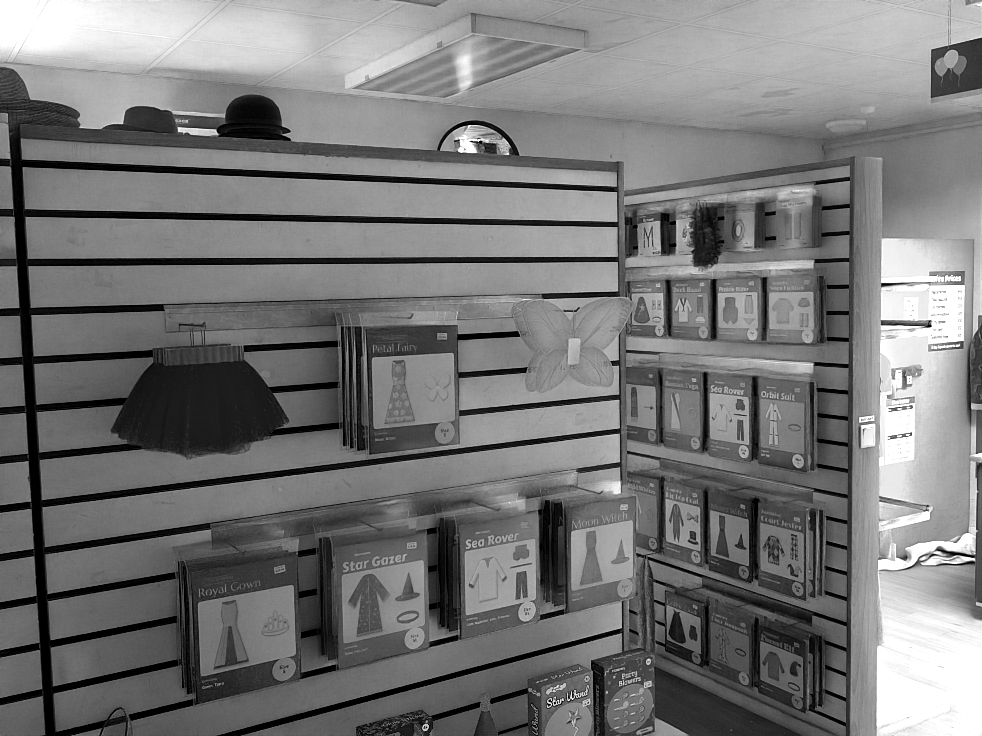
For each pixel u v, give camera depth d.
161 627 2.160
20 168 1.980
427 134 5.751
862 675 3.761
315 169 2.292
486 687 2.634
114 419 2.082
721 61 4.853
